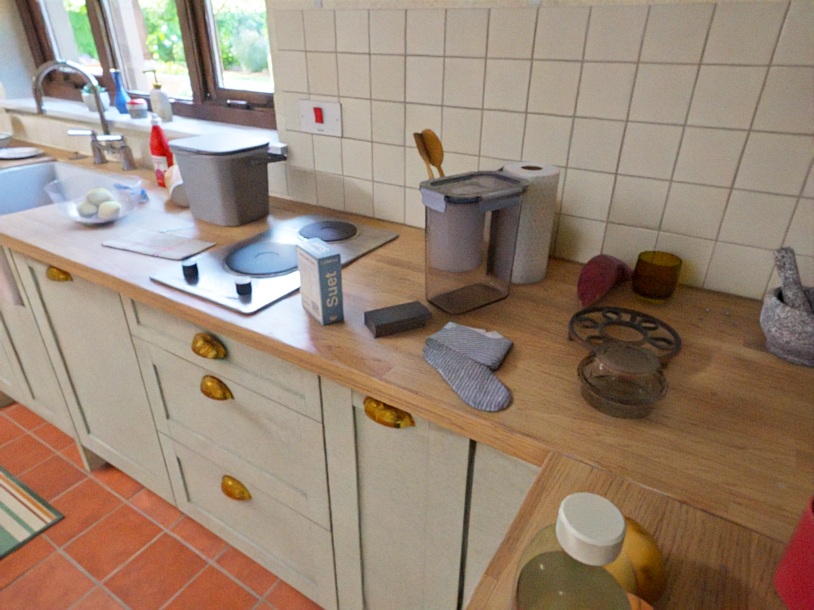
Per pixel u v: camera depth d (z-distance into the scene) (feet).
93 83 6.004
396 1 3.936
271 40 4.694
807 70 2.845
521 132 3.782
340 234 4.260
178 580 4.869
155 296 3.446
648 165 3.423
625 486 2.004
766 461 2.132
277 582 4.854
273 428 3.611
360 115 4.463
